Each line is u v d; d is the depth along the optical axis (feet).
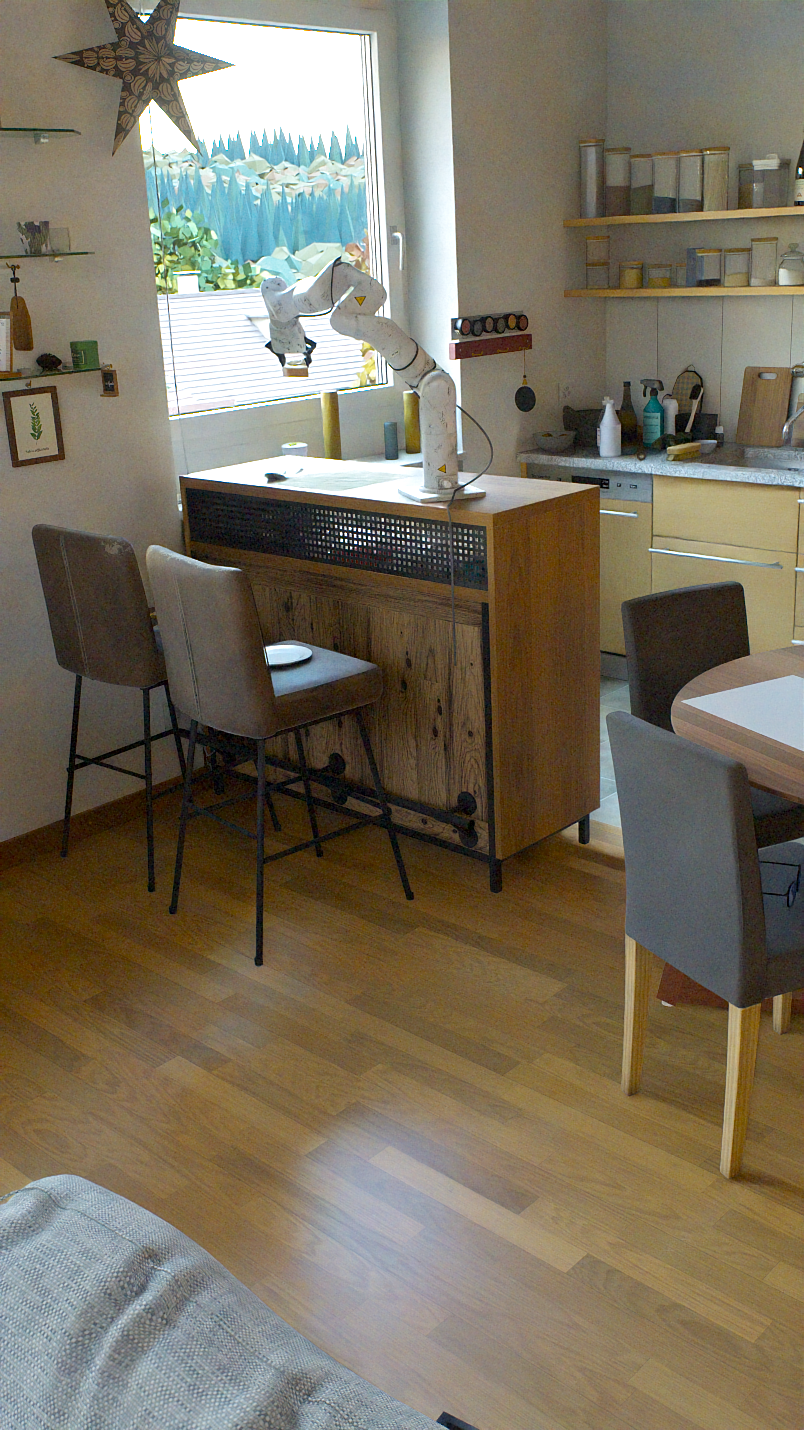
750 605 16.526
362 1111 9.560
